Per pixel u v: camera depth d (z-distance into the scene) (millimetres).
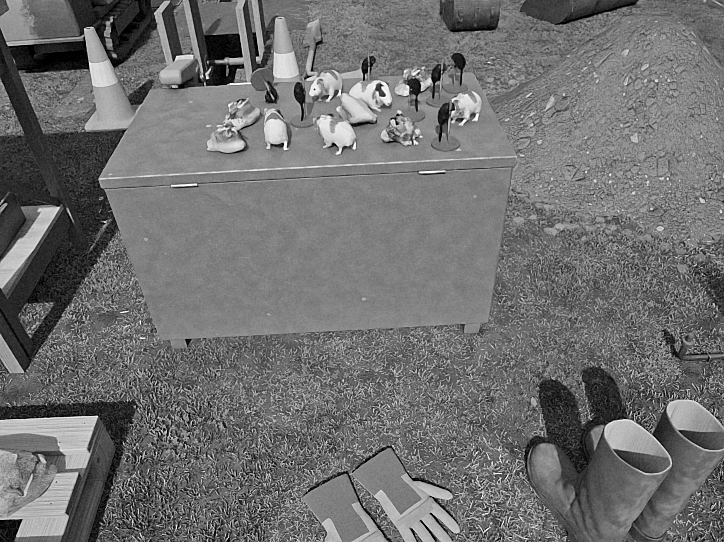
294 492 1336
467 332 1699
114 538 1264
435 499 1310
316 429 1461
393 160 1306
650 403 1486
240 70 4491
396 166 1307
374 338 1702
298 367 1627
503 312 1764
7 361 1613
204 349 1693
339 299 1566
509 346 1657
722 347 1614
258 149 1371
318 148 1363
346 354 1658
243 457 1407
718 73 2182
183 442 1440
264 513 1295
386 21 3981
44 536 1150
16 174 2537
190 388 1583
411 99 1556
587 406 1482
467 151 1325
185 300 1547
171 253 1442
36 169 2564
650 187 2112
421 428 1457
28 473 1175
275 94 1562
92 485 1344
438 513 1263
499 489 1322
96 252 2076
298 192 1341
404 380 1577
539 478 1297
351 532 1233
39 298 1894
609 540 1108
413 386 1555
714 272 1856
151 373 1629
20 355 1631
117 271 1988
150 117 1534
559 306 1767
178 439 1458
